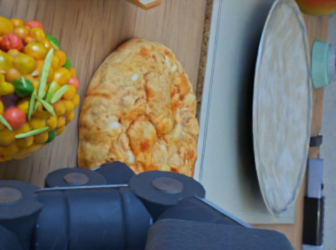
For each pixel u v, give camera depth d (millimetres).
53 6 177
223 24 314
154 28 245
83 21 193
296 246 571
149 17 240
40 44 124
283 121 450
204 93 291
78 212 88
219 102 312
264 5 395
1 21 123
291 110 472
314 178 593
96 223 88
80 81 192
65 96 132
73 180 144
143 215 92
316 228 590
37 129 125
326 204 706
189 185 102
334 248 690
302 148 484
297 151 475
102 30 205
